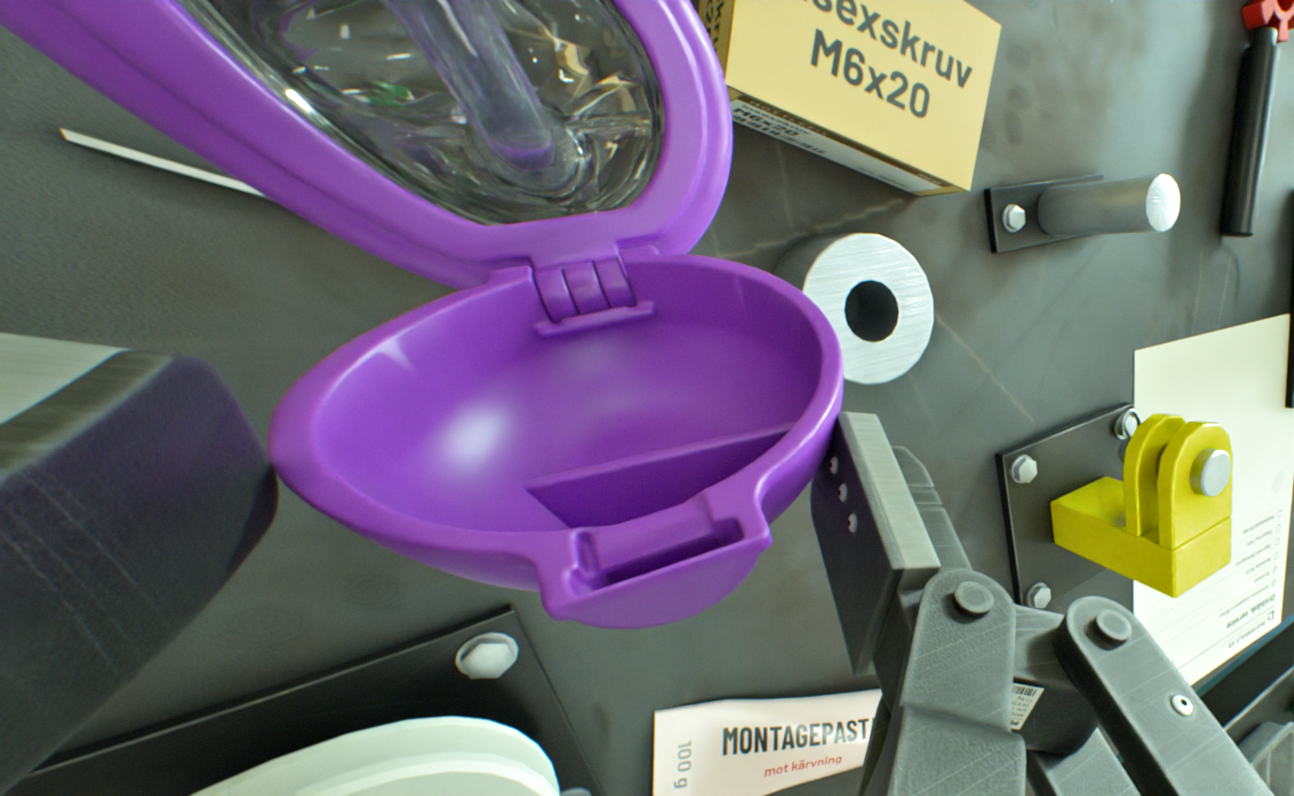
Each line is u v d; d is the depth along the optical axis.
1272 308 0.527
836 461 0.106
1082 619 0.089
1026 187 0.349
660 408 0.132
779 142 0.276
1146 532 0.364
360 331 0.216
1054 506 0.410
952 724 0.065
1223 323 0.493
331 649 0.232
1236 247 0.480
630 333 0.131
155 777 0.220
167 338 0.203
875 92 0.255
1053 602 0.451
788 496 0.101
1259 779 0.079
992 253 0.353
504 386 0.120
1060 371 0.403
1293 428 0.593
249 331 0.207
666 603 0.084
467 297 0.112
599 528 0.085
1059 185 0.362
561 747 0.273
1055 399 0.407
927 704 0.071
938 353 0.347
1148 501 0.358
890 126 0.261
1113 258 0.408
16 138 0.193
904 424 0.344
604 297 0.124
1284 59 0.463
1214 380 0.502
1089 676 0.084
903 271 0.285
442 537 0.081
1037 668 0.087
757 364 0.133
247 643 0.223
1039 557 0.420
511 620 0.251
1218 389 0.508
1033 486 0.402
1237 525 0.574
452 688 0.245
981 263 0.350
